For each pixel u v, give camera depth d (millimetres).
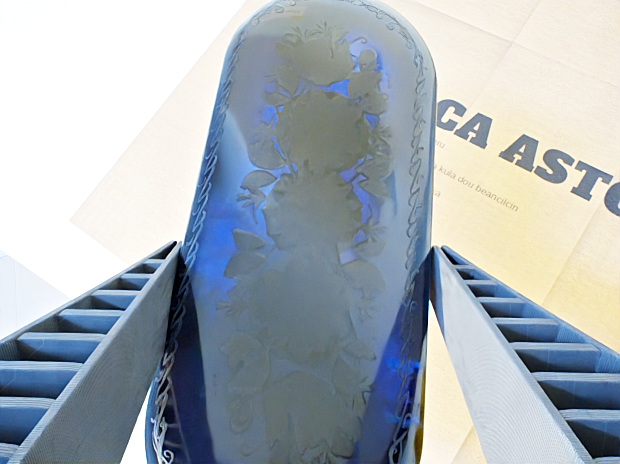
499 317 101
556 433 64
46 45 309
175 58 292
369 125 133
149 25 302
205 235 121
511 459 78
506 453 80
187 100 276
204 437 105
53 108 293
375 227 123
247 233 121
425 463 203
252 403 107
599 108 239
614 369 81
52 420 64
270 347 112
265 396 108
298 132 131
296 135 130
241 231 121
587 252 219
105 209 262
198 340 112
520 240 225
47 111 293
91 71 298
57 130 288
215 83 276
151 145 270
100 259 258
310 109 133
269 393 108
